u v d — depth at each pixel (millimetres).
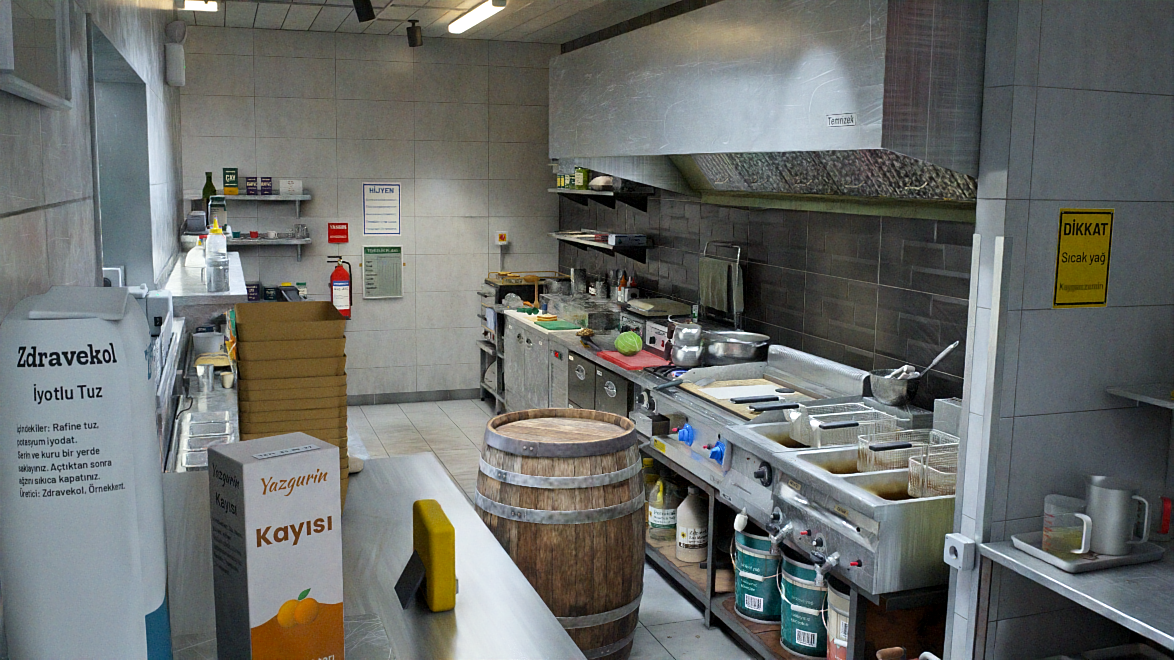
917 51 2764
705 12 3730
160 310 2680
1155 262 2987
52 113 1322
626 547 3811
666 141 4097
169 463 3251
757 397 3921
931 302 4166
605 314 6769
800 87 3141
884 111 2757
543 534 3695
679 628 4323
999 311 2822
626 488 3802
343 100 8010
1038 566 2724
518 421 4128
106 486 392
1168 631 2325
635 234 6879
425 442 7264
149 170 2987
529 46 8425
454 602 769
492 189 8494
